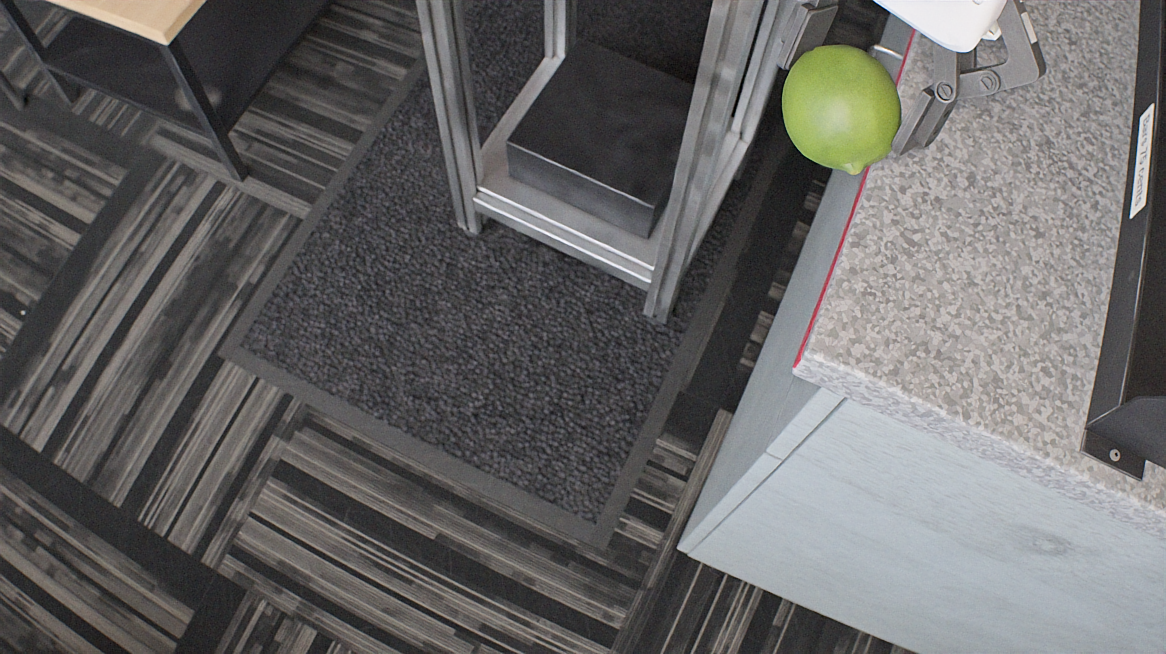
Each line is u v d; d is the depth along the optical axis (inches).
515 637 50.12
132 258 59.29
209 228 60.42
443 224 60.80
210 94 58.20
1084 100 23.31
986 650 39.22
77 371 55.66
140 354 56.37
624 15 69.07
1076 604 27.72
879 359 19.78
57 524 51.29
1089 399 19.51
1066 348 20.04
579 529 52.80
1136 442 18.44
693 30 68.68
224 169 62.46
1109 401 18.37
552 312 58.39
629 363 57.12
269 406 55.30
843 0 71.10
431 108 64.77
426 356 56.87
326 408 55.34
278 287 58.50
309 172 62.48
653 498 53.80
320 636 49.60
